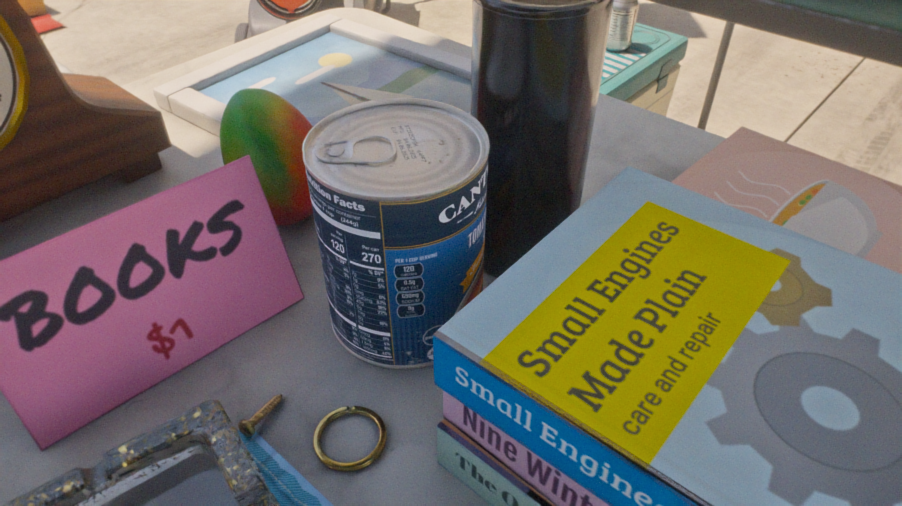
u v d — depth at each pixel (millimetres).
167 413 333
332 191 288
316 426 326
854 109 2049
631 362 240
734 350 244
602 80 1405
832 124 1982
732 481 204
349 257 309
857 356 241
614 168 495
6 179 414
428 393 341
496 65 321
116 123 451
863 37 781
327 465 308
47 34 2543
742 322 254
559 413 224
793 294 266
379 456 313
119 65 2331
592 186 478
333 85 579
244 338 370
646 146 518
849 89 2149
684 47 1569
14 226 449
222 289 359
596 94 347
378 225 290
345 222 295
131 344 334
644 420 221
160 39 2498
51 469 309
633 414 223
